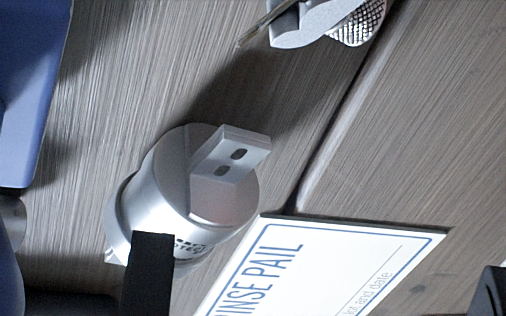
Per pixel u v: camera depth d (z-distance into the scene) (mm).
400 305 340
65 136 236
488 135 249
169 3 197
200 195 221
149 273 85
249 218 228
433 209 281
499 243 303
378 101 232
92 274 303
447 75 225
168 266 86
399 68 222
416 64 221
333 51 215
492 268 91
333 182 264
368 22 188
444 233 292
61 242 283
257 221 277
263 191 265
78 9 197
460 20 208
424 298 336
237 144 214
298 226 281
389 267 309
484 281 93
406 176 264
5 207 250
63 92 221
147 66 215
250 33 196
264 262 300
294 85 224
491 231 295
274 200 270
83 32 203
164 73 217
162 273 86
